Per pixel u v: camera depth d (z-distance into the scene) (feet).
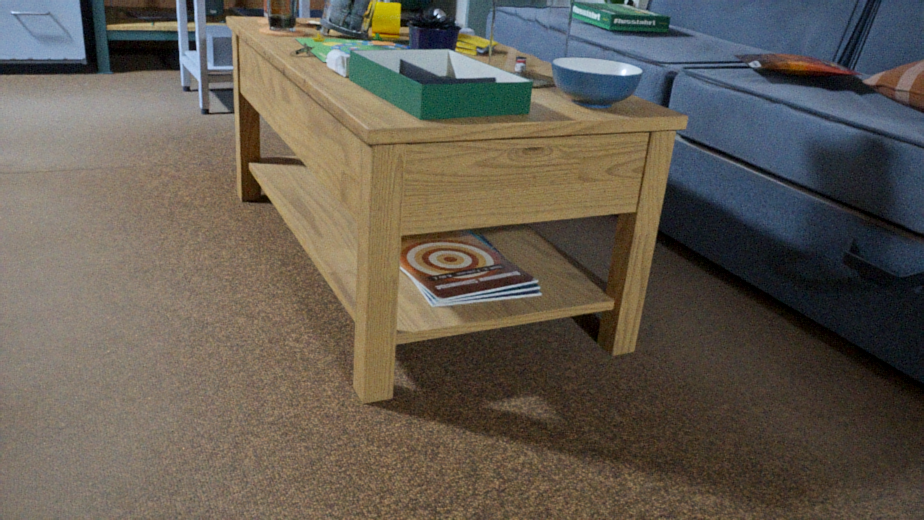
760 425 4.171
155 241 5.686
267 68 5.268
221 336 4.558
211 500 3.335
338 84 4.201
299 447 3.700
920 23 6.270
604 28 7.646
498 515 3.391
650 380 4.494
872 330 4.689
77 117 8.422
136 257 5.420
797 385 4.574
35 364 4.147
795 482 3.759
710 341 4.978
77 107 8.783
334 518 3.296
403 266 4.722
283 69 4.668
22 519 3.151
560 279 4.833
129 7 11.736
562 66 4.360
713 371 4.642
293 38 5.418
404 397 4.144
